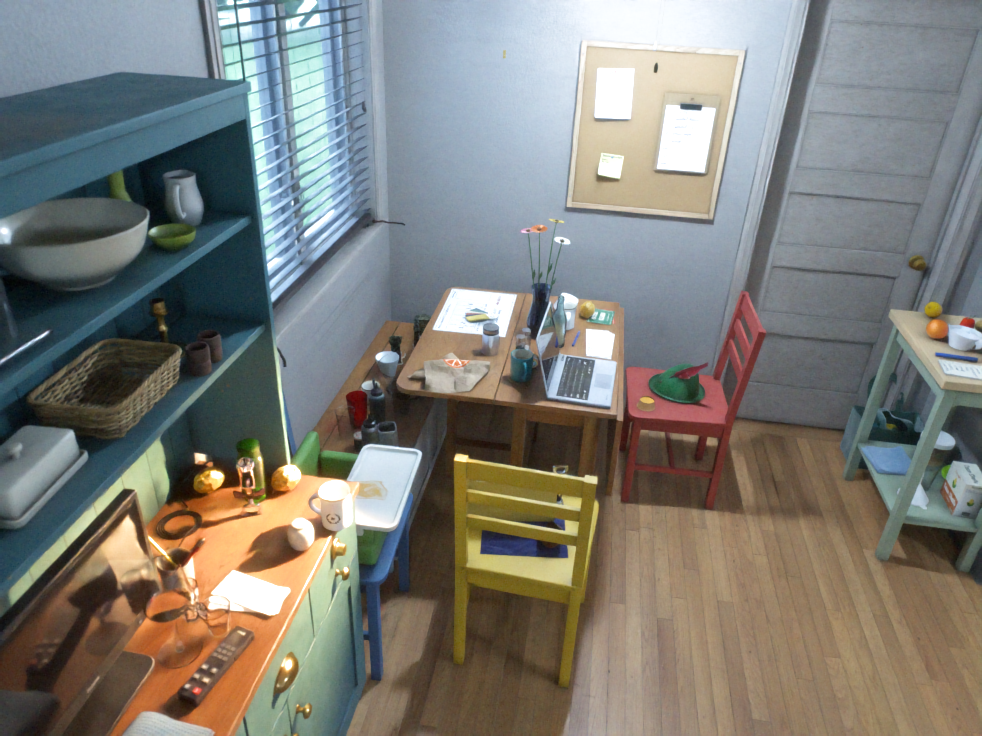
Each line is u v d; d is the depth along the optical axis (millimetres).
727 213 3213
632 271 3410
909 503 2796
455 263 3534
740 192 3162
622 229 3323
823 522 3132
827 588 2798
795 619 2658
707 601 2715
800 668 2472
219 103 1350
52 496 1126
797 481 3375
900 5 2836
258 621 1499
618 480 3324
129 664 1384
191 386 1425
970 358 2644
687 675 2429
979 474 2858
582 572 2112
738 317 3108
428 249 3521
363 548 2147
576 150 3166
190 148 1506
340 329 2977
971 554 2862
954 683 2446
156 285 1244
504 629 2562
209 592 1560
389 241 3534
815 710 2335
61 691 1207
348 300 3035
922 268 3240
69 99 1200
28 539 1048
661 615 2647
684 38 2912
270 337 1697
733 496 3259
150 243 1380
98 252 1120
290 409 2551
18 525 1060
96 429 1243
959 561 2908
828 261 3352
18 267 1100
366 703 2288
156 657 1414
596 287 3477
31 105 1145
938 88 2959
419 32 3059
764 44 2877
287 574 1614
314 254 2765
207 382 1452
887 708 2352
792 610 2694
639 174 3180
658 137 3094
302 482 1893
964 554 2878
